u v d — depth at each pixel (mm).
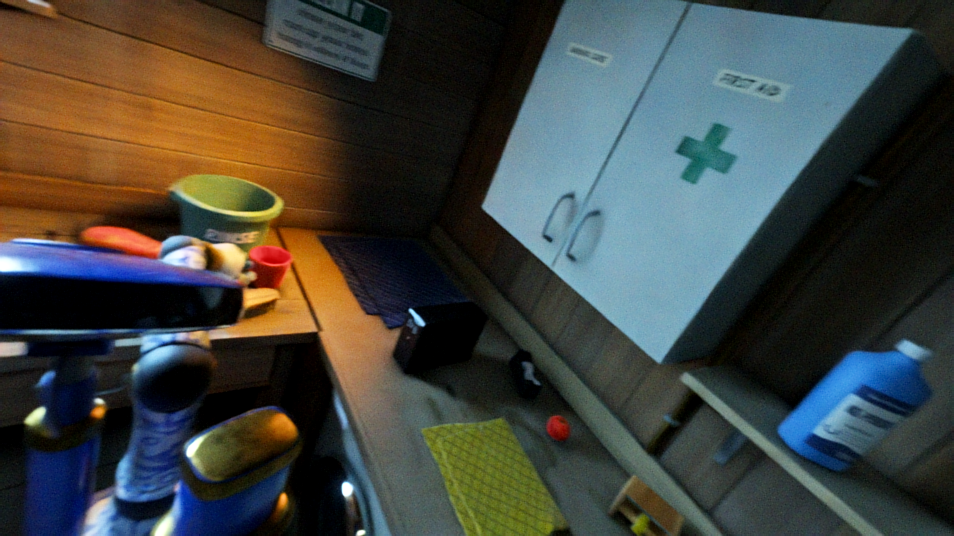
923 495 809
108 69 1185
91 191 1284
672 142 913
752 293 961
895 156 842
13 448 1352
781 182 765
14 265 316
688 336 908
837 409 740
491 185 1356
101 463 1381
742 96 818
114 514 820
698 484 1079
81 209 1297
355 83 1501
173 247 863
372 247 1729
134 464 731
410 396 1136
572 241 1050
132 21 1161
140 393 622
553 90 1173
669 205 912
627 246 983
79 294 328
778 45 781
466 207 1835
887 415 721
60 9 1098
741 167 812
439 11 1517
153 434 683
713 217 845
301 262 1481
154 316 361
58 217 1253
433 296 1582
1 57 1097
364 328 1303
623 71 1010
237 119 1382
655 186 937
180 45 1226
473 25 1604
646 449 1160
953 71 801
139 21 1166
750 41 814
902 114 812
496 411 1208
